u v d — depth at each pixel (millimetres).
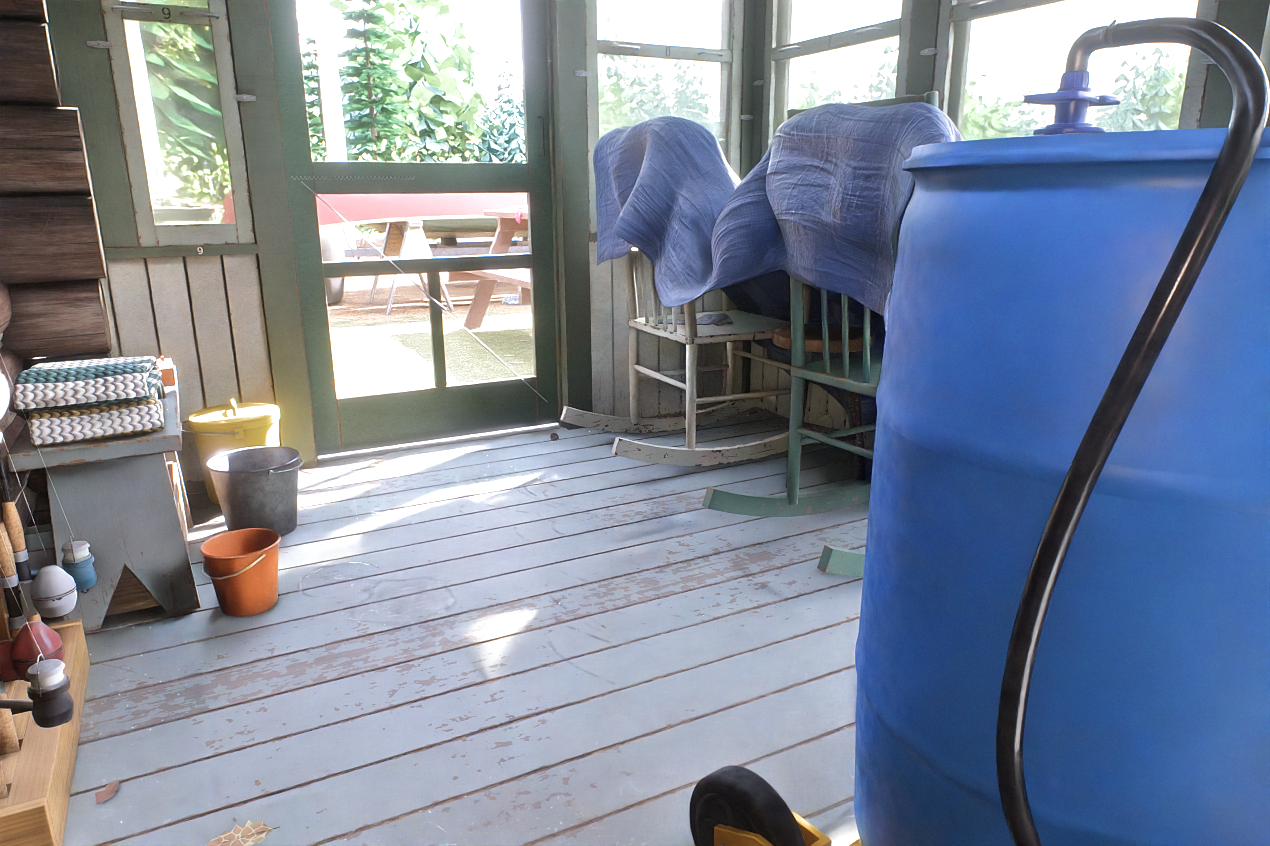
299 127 2624
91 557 1540
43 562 2098
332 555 2128
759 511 2263
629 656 1659
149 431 1656
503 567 2054
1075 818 746
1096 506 683
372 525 2317
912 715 860
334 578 2001
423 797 1278
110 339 2420
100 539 1741
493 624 1785
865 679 957
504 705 1504
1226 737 686
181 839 1198
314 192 2683
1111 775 724
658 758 1362
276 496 2196
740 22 3159
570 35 2874
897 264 881
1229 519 645
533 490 2578
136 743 1407
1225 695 678
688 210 2392
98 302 2277
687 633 1744
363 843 1189
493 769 1338
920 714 849
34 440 1559
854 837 1194
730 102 3226
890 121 1704
